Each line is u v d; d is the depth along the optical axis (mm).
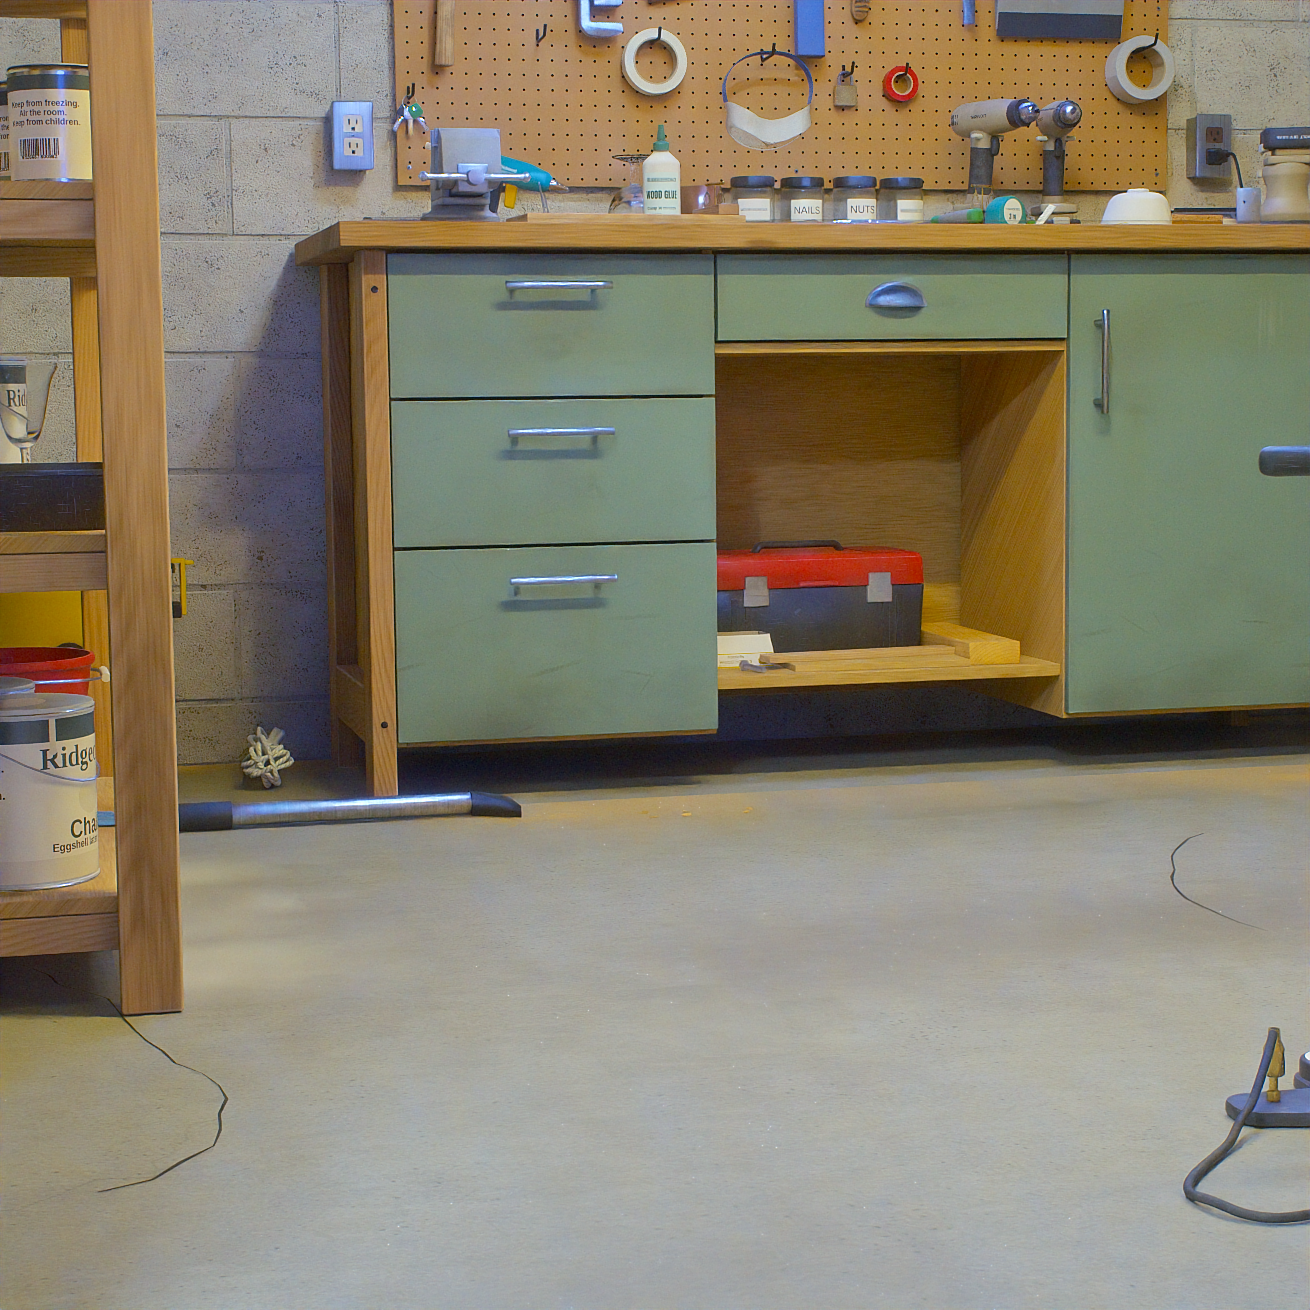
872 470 4731
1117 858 3531
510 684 4057
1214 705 4360
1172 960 2903
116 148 2608
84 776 2787
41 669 3255
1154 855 3551
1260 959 2904
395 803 3894
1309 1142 2204
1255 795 4059
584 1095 2373
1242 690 4370
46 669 3260
